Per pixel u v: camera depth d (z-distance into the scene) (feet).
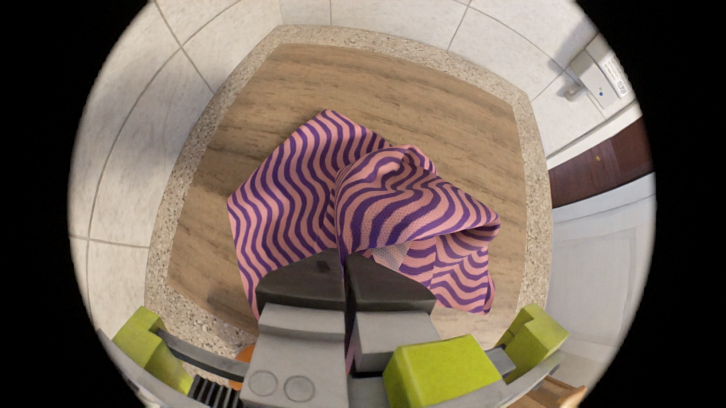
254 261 0.523
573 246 2.397
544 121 1.071
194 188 0.562
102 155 0.205
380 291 0.178
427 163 0.564
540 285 0.570
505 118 0.763
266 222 0.552
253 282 0.507
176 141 0.562
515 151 0.714
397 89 0.730
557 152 1.264
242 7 0.518
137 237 0.421
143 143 0.388
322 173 0.600
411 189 0.434
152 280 0.452
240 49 0.700
